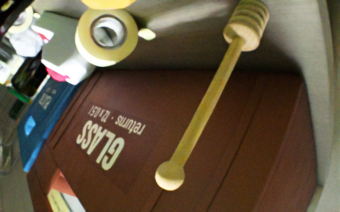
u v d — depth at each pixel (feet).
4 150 8.429
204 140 0.501
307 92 0.479
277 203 0.448
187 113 0.589
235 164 0.415
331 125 0.580
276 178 0.394
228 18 0.422
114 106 0.889
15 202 4.114
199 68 0.686
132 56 0.880
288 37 0.372
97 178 0.685
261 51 0.456
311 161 0.671
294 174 0.506
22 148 1.553
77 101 1.249
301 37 0.351
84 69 0.764
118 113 0.831
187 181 0.465
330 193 1.056
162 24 0.568
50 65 0.733
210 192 0.410
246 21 0.324
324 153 0.702
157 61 0.803
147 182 0.538
